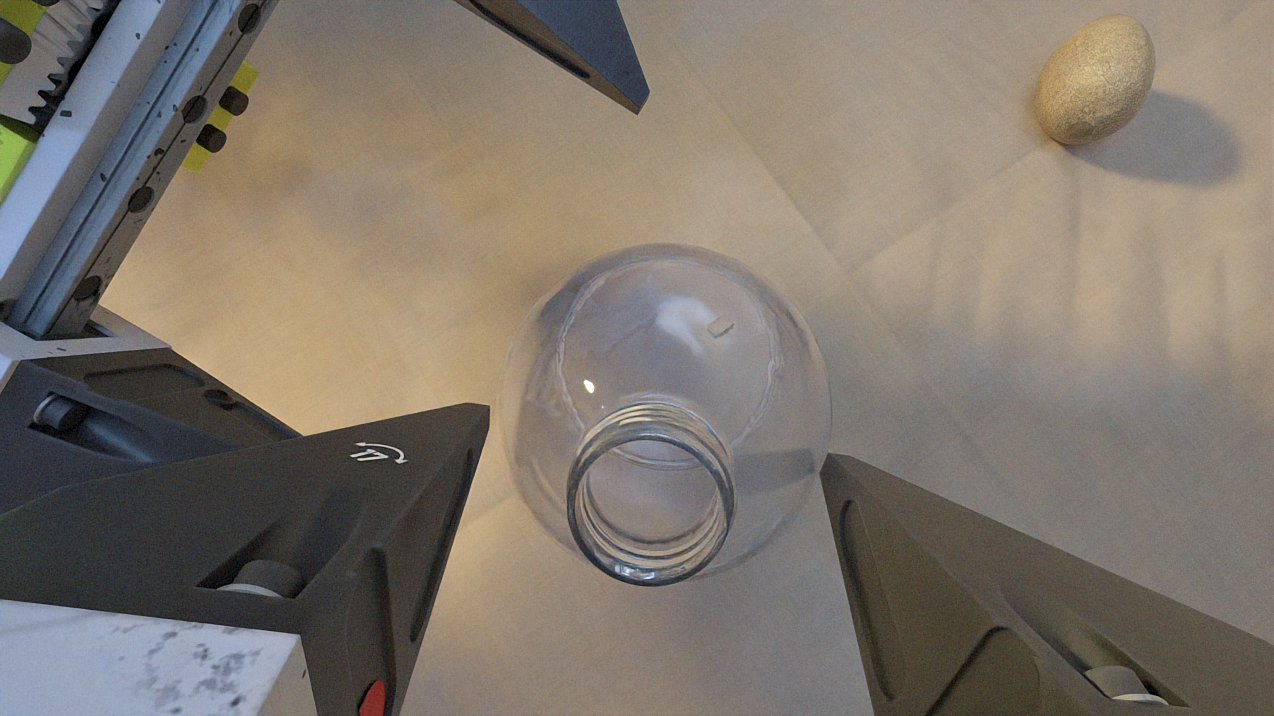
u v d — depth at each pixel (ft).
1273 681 0.190
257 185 0.948
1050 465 0.887
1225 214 0.967
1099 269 0.946
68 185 0.363
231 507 0.198
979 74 1.007
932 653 0.232
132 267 0.919
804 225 0.951
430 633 0.829
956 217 0.958
